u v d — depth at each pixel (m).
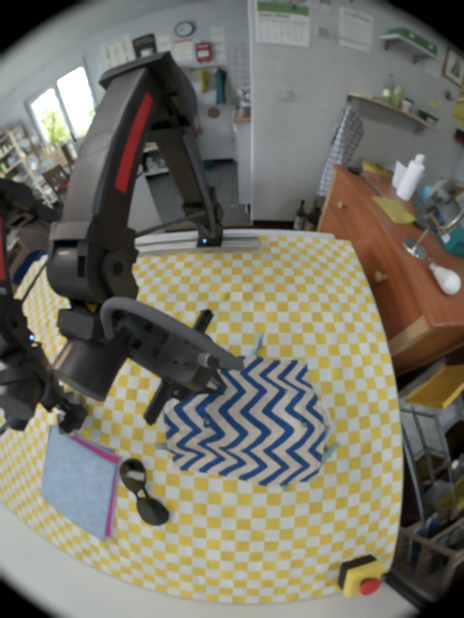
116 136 0.112
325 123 0.861
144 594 0.128
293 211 1.537
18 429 0.179
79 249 0.120
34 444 0.294
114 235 0.141
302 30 0.329
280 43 0.432
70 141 1.852
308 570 0.173
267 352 0.400
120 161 0.127
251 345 0.409
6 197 0.166
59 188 1.830
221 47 1.026
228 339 0.418
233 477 0.288
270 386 0.335
